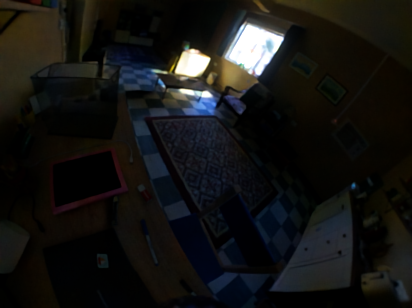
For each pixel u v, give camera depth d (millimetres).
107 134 473
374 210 866
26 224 141
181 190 1286
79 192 287
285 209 1711
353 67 1221
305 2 1178
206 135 2046
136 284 207
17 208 141
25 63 221
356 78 1248
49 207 216
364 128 1352
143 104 1923
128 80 2244
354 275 320
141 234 320
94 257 203
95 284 158
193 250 589
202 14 3393
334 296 339
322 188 2142
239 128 2689
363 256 459
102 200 326
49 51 402
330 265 580
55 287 97
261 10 2127
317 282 523
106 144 449
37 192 210
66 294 102
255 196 1639
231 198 516
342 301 284
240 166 1904
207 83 3865
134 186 405
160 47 3850
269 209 1589
